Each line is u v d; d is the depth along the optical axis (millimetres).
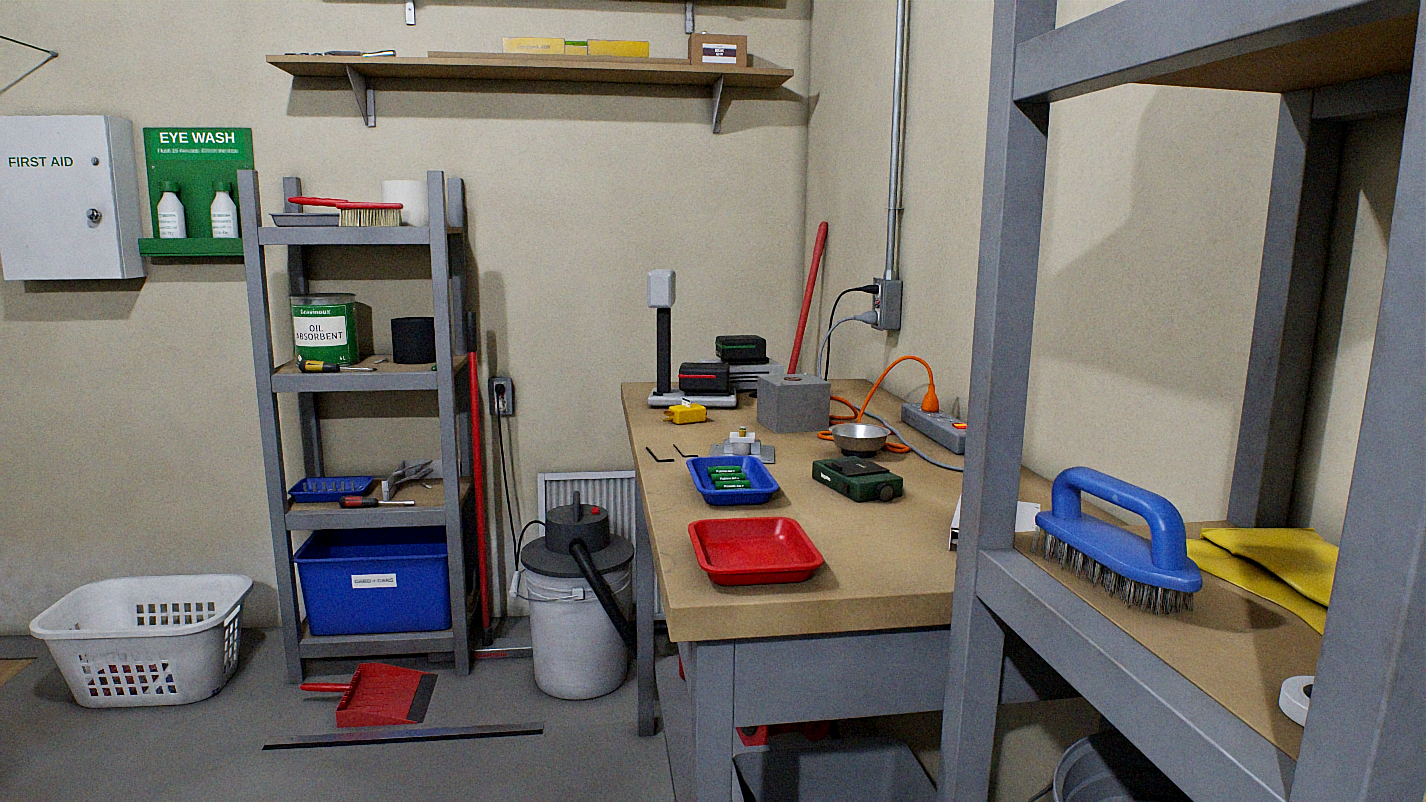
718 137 2515
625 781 1908
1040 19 656
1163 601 621
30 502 2431
